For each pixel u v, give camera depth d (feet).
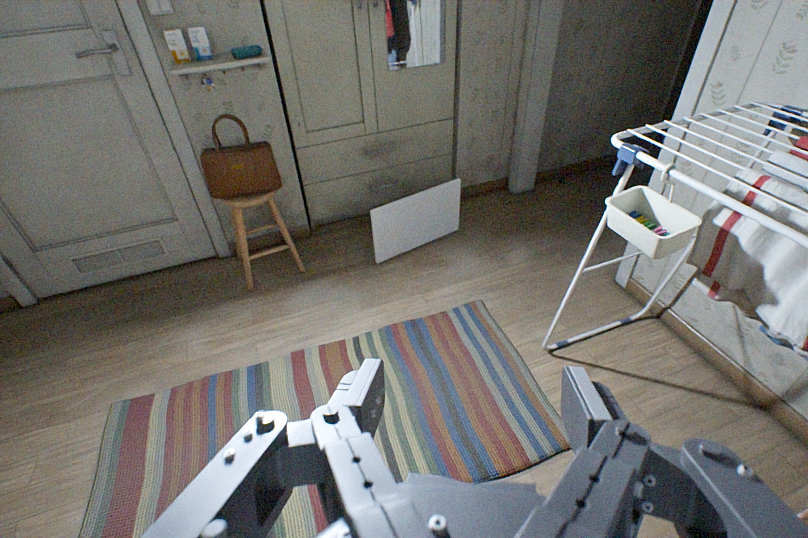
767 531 0.280
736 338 4.861
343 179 7.437
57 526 4.161
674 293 5.507
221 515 0.320
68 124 5.577
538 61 6.990
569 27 7.081
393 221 6.731
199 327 6.120
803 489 4.060
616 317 5.853
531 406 4.850
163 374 5.509
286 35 5.872
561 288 6.350
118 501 4.286
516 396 4.962
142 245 6.836
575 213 7.857
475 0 6.405
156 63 5.452
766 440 4.439
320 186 7.362
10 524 4.198
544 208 8.040
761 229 2.798
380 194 7.877
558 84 7.644
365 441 0.362
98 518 4.169
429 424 4.760
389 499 0.297
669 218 3.247
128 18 5.104
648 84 8.363
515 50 7.090
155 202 6.533
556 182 8.764
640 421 4.674
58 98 5.384
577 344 5.532
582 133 8.497
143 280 7.005
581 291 6.279
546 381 5.128
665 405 4.805
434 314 6.035
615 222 3.364
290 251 6.752
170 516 0.312
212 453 4.631
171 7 5.154
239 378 5.360
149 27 5.252
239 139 6.381
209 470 0.358
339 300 6.399
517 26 6.864
